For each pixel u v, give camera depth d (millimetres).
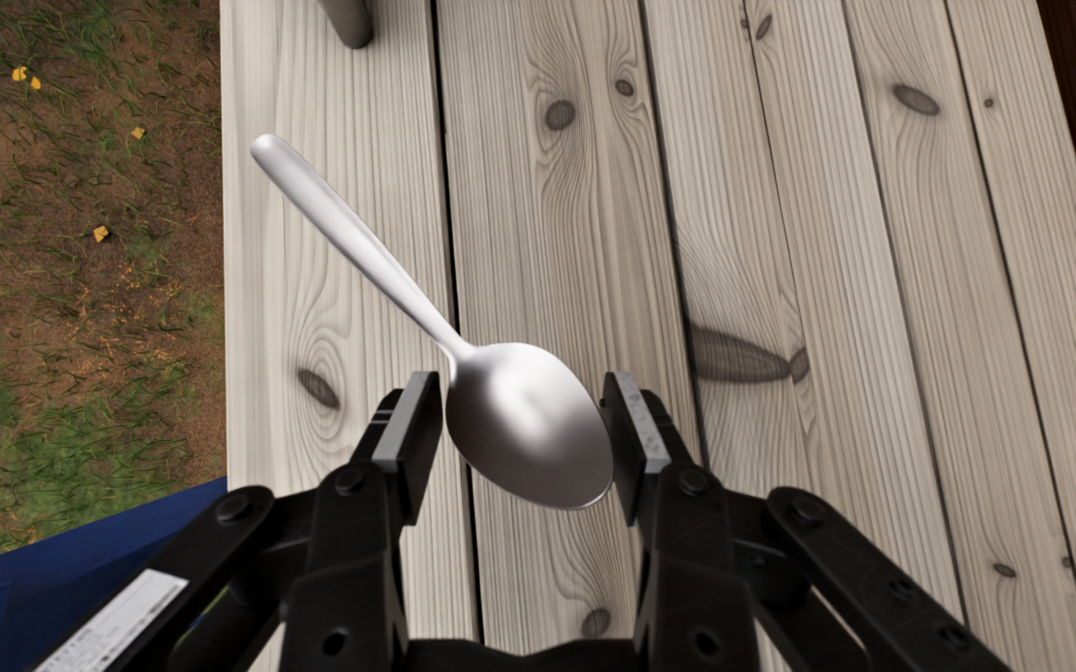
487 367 129
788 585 69
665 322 215
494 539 200
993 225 228
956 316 222
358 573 53
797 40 237
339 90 224
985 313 222
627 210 222
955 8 243
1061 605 206
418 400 98
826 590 59
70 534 432
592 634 197
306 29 227
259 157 152
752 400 212
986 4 244
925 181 230
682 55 233
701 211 223
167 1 1095
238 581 68
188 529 65
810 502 68
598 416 111
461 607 196
